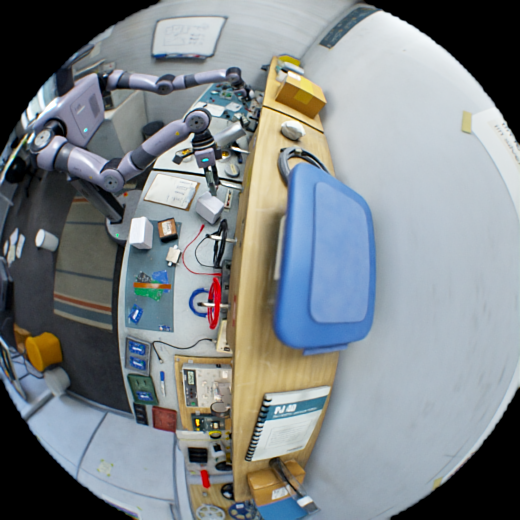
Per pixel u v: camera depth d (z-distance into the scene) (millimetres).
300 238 165
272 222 264
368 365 213
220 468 506
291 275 155
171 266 564
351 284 183
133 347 446
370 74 156
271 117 313
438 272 134
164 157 588
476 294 73
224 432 613
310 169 190
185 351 537
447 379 77
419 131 123
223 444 587
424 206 153
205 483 334
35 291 552
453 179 95
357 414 188
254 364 222
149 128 1138
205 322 586
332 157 365
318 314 158
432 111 76
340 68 246
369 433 142
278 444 197
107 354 939
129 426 686
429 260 149
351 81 229
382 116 187
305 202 175
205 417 466
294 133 296
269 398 209
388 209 221
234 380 207
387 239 224
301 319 153
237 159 730
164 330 519
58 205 782
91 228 1016
